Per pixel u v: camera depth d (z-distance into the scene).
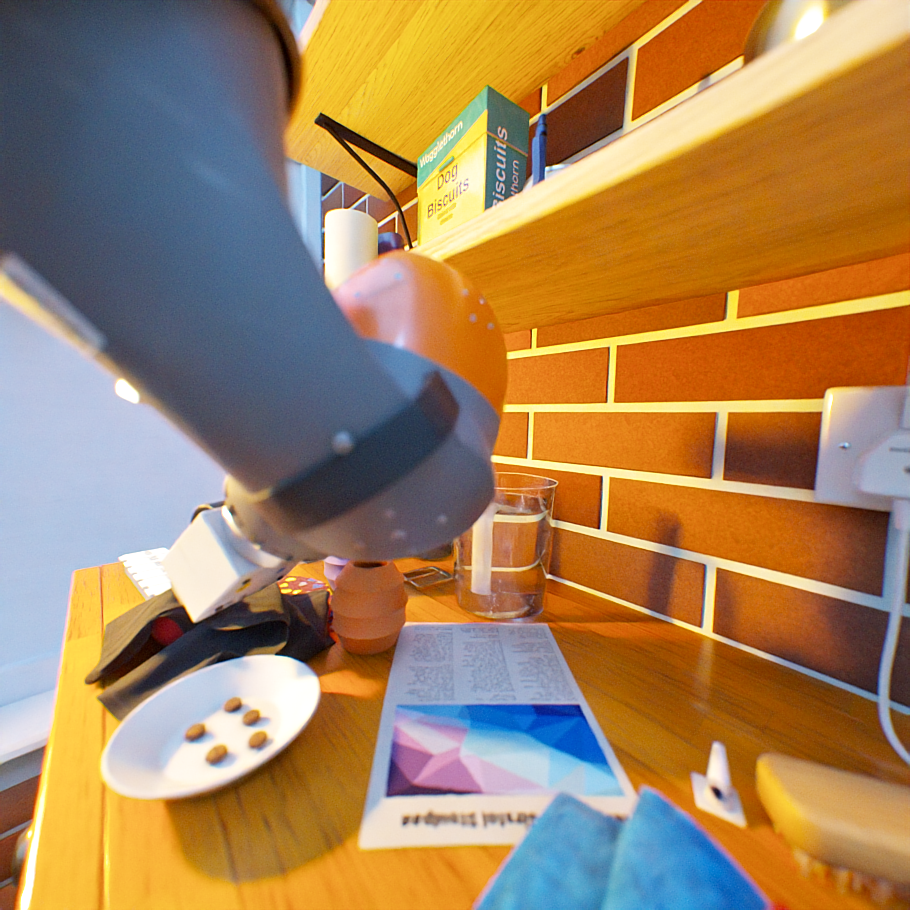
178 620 0.332
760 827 0.216
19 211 0.104
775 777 0.205
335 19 0.445
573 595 0.482
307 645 0.338
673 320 0.408
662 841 0.164
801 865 0.201
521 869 0.179
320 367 0.131
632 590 0.449
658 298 0.395
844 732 0.285
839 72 0.150
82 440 0.769
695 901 0.147
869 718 0.300
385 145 0.628
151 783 0.214
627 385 0.445
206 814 0.214
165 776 0.226
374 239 0.527
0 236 0.108
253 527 0.244
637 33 0.430
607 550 0.470
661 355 0.417
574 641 0.381
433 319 0.194
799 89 0.157
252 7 0.120
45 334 0.731
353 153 0.612
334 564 0.453
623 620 0.424
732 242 0.274
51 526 0.753
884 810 0.194
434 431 0.155
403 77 0.508
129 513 0.822
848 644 0.325
